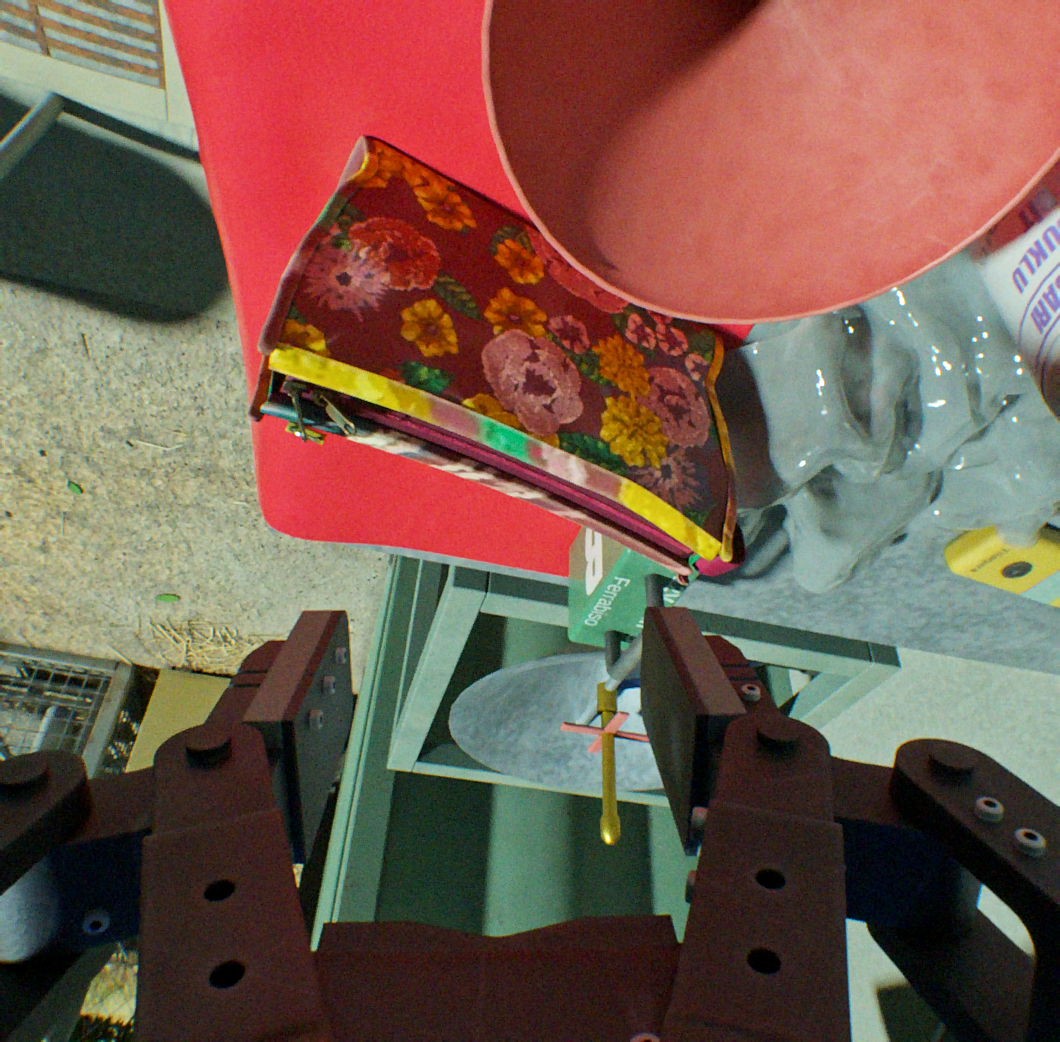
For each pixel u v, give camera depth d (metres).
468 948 0.069
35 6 1.086
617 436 0.325
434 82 0.313
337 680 0.128
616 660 0.471
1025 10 0.187
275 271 0.382
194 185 1.279
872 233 0.225
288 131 0.327
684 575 0.351
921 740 0.096
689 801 0.108
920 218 0.219
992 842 0.079
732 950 0.060
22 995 0.084
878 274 0.225
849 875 0.092
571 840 1.109
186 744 0.092
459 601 0.664
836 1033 0.054
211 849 0.070
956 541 0.516
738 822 0.074
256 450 0.502
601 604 0.462
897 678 1.055
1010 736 0.854
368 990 0.063
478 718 0.851
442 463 0.304
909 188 0.219
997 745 0.869
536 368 0.316
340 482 0.496
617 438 0.325
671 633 0.126
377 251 0.300
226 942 0.060
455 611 0.676
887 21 0.211
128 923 0.089
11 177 1.277
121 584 2.204
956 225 0.213
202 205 1.306
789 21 0.228
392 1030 0.060
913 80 0.211
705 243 0.235
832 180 0.228
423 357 0.290
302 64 0.306
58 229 1.348
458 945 0.069
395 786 1.086
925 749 0.095
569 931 0.071
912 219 0.220
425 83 0.313
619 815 1.169
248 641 2.414
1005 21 0.191
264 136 0.328
